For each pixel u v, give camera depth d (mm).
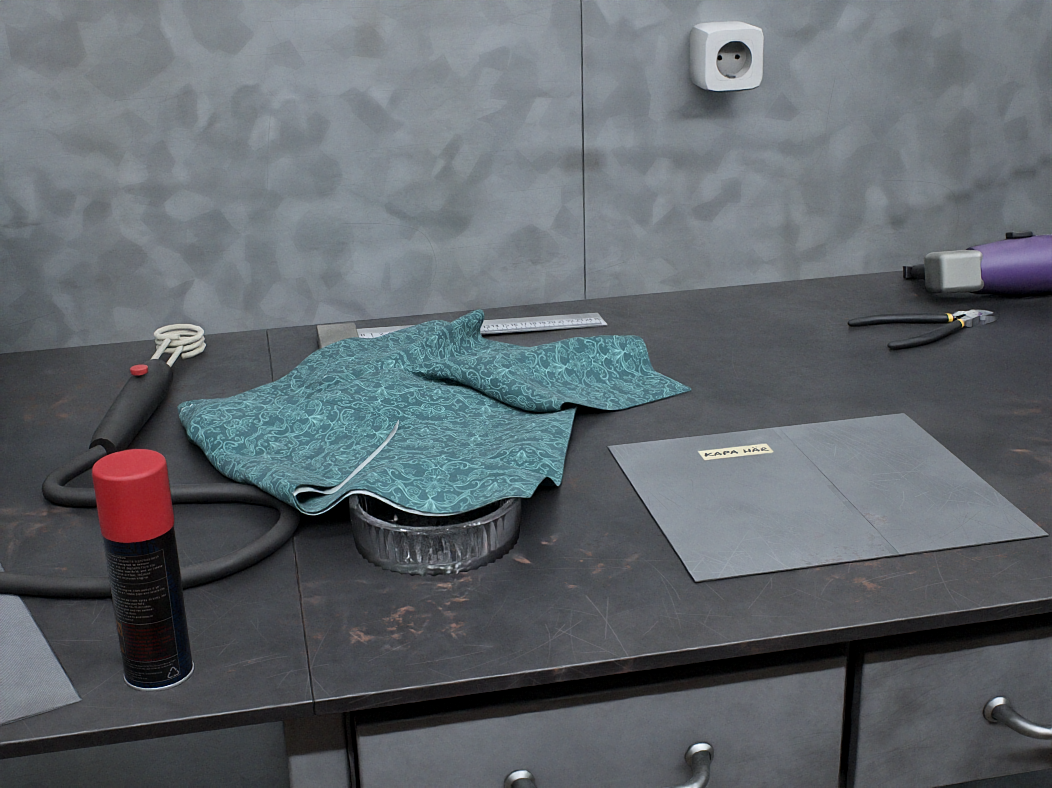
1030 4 1582
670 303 1578
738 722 1000
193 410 1274
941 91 1598
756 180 1591
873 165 1614
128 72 1415
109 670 920
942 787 1909
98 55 1404
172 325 1476
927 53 1579
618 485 1154
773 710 1003
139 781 1707
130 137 1438
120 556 863
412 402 1300
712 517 1093
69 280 1477
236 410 1255
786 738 1014
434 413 1292
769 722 1006
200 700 886
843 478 1149
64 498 1139
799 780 1030
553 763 980
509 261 1567
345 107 1471
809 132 1584
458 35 1468
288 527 1075
